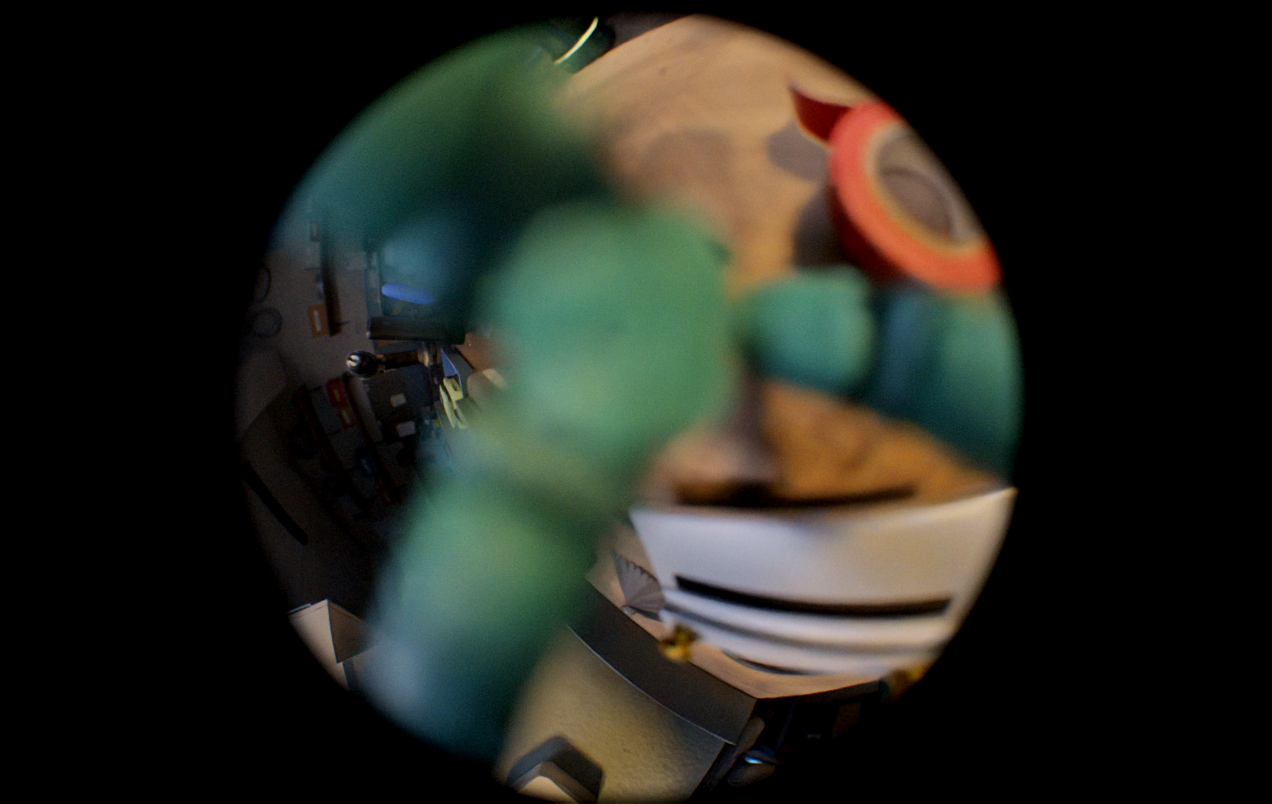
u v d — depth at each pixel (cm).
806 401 5.9
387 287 27.6
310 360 113.0
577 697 12.3
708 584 6.8
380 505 231.0
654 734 9.0
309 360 111.8
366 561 191.9
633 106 5.3
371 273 136.7
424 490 298.1
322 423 140.8
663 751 7.1
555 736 7.9
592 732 8.9
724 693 11.8
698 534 6.7
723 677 12.9
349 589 114.8
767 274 5.6
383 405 211.7
